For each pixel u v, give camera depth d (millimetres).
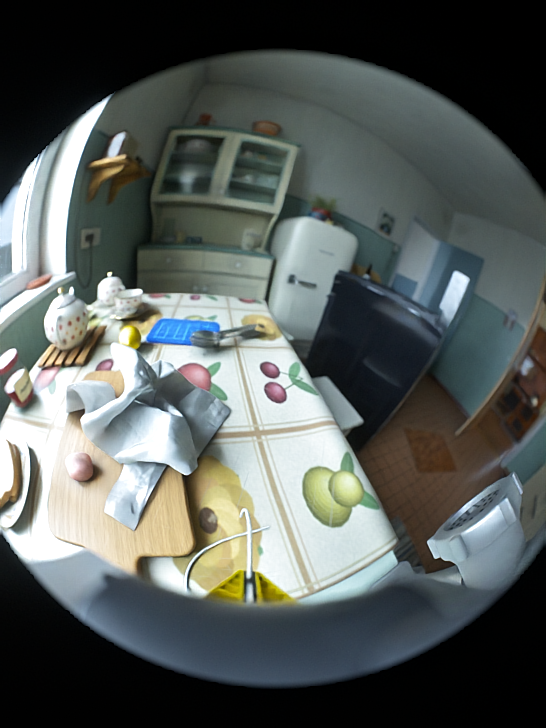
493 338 1525
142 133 325
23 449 96
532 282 754
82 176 203
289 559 153
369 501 224
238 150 812
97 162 199
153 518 142
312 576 136
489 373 1603
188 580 107
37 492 81
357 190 1414
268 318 650
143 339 407
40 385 199
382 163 1173
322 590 121
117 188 439
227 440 270
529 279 790
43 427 153
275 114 724
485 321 1622
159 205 1063
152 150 548
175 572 109
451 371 2213
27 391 150
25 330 231
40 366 217
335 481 250
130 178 435
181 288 1292
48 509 73
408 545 651
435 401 1996
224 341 480
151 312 522
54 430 164
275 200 1162
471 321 1845
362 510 213
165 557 120
